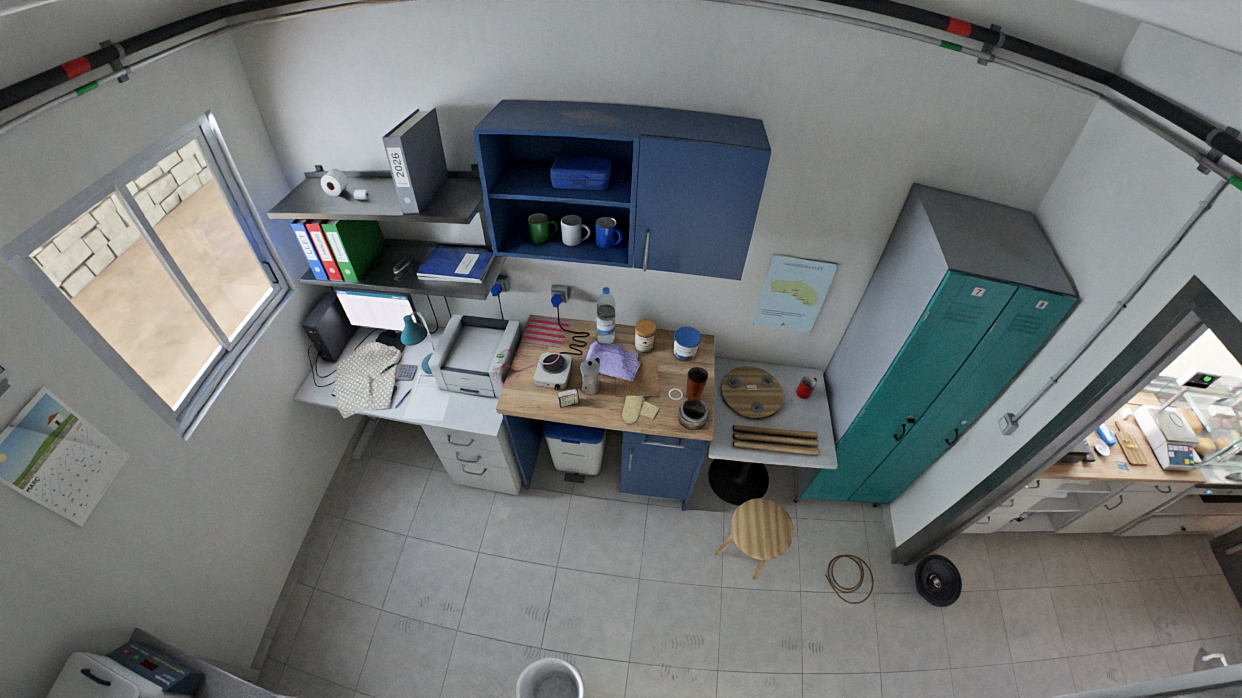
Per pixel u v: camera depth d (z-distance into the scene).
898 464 2.219
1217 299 0.811
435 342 2.504
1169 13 0.323
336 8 1.298
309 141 1.776
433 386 2.303
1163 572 2.208
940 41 1.178
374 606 2.180
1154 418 1.911
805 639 2.167
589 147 1.688
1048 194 1.498
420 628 2.133
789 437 2.168
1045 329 1.438
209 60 1.339
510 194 1.589
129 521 1.235
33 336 0.898
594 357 2.199
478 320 2.332
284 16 1.309
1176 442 1.810
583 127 1.405
